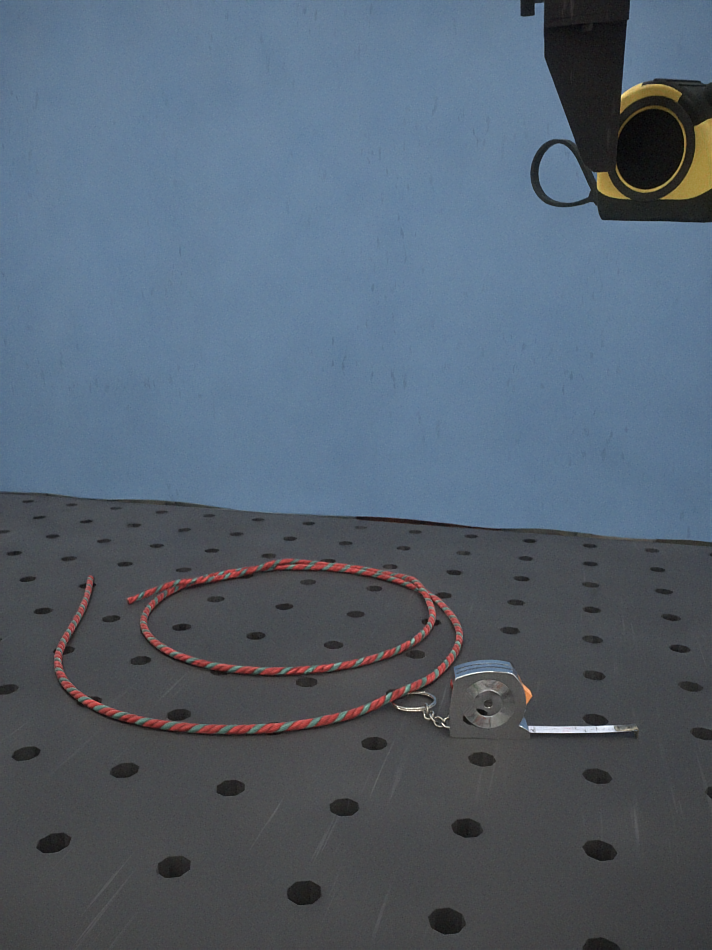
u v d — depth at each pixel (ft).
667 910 0.932
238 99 2.436
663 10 2.108
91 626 1.730
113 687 1.459
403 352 2.491
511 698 1.279
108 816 1.095
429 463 2.535
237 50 2.410
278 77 2.390
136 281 2.660
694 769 1.214
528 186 2.283
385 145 2.374
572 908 0.934
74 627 1.696
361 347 2.510
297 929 0.901
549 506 2.476
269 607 1.843
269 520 2.569
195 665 1.541
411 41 2.301
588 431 2.389
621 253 2.263
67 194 2.638
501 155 2.278
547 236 2.310
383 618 1.783
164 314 2.668
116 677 1.497
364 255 2.451
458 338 2.428
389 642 1.658
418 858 1.017
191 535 2.400
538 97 2.233
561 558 2.207
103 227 2.637
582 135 1.268
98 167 2.599
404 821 1.089
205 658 1.579
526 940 0.887
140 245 2.632
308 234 2.457
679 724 1.343
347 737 1.297
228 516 2.613
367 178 2.402
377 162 2.388
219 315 2.587
